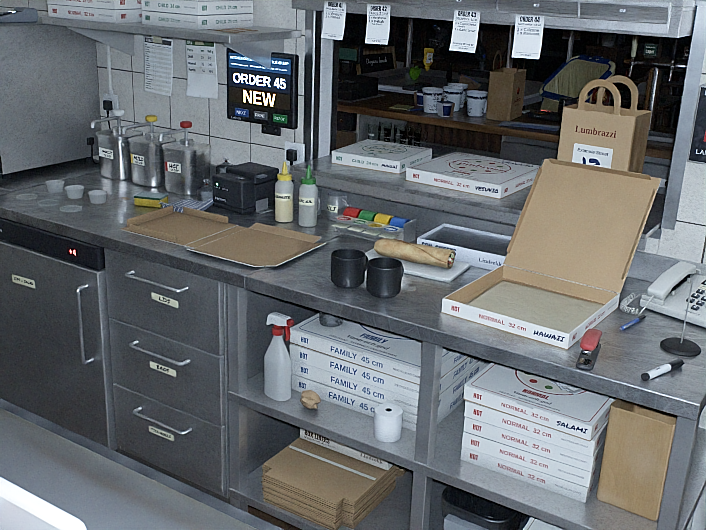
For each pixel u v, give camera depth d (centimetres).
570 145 262.6
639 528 198.9
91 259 266.6
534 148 446.0
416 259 242.2
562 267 229.9
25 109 318.0
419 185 268.2
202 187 306.2
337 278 226.1
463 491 239.2
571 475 207.6
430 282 234.0
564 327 207.2
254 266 237.7
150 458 280.2
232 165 311.6
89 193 306.8
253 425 270.6
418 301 220.5
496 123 463.2
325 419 240.8
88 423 289.9
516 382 219.0
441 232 263.7
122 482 75.1
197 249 251.5
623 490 204.2
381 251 247.0
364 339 246.2
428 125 546.4
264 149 308.5
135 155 316.0
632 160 255.6
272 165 308.4
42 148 328.0
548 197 239.9
